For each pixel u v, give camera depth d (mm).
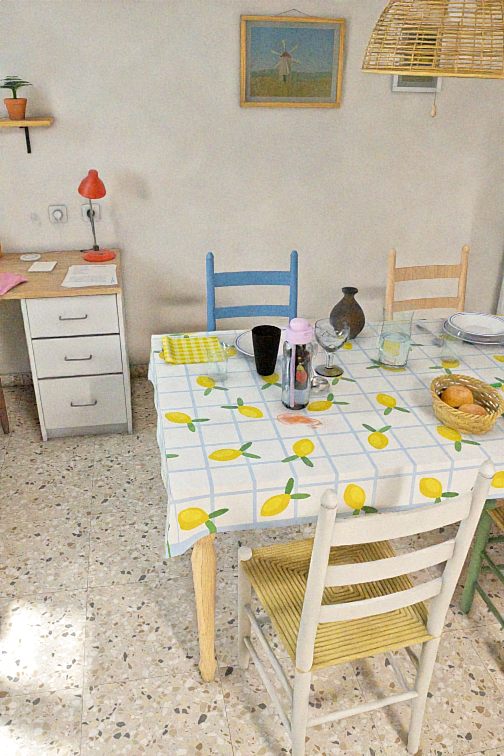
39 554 2335
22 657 1929
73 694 1820
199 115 3065
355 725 1750
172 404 1815
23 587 2187
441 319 2432
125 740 1699
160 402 1824
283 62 3018
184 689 1845
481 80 3240
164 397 1850
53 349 2815
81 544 2388
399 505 1606
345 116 3197
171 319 3511
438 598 1432
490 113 3327
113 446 2986
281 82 3058
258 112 3110
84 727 1729
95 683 1856
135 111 3002
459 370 2040
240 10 2891
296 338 1685
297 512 1547
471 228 3607
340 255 3531
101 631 2028
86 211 3156
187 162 3154
